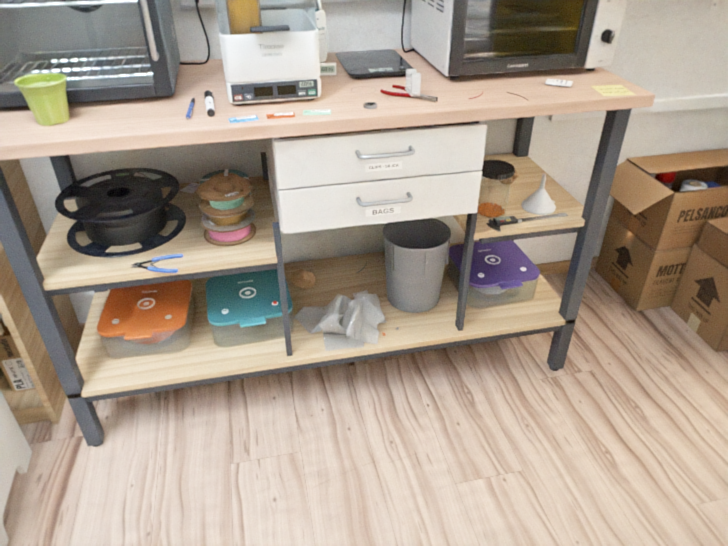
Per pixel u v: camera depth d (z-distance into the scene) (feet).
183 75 4.814
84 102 4.252
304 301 5.933
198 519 4.713
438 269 5.537
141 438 5.391
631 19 5.886
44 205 5.672
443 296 5.996
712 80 6.489
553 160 6.633
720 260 6.090
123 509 4.789
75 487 4.962
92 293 6.328
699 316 6.506
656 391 5.859
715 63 6.376
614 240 7.142
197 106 4.172
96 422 5.186
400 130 4.147
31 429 5.482
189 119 3.952
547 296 5.991
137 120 3.939
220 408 5.690
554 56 4.644
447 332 5.526
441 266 5.559
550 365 6.074
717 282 6.191
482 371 6.102
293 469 5.106
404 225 5.839
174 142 3.791
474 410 5.659
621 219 6.979
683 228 6.347
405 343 5.399
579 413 5.624
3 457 4.687
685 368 6.129
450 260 6.552
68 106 4.180
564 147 6.567
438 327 5.588
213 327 5.597
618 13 4.550
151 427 5.498
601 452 5.245
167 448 5.296
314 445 5.319
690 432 5.430
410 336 5.480
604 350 6.364
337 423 5.531
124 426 5.508
